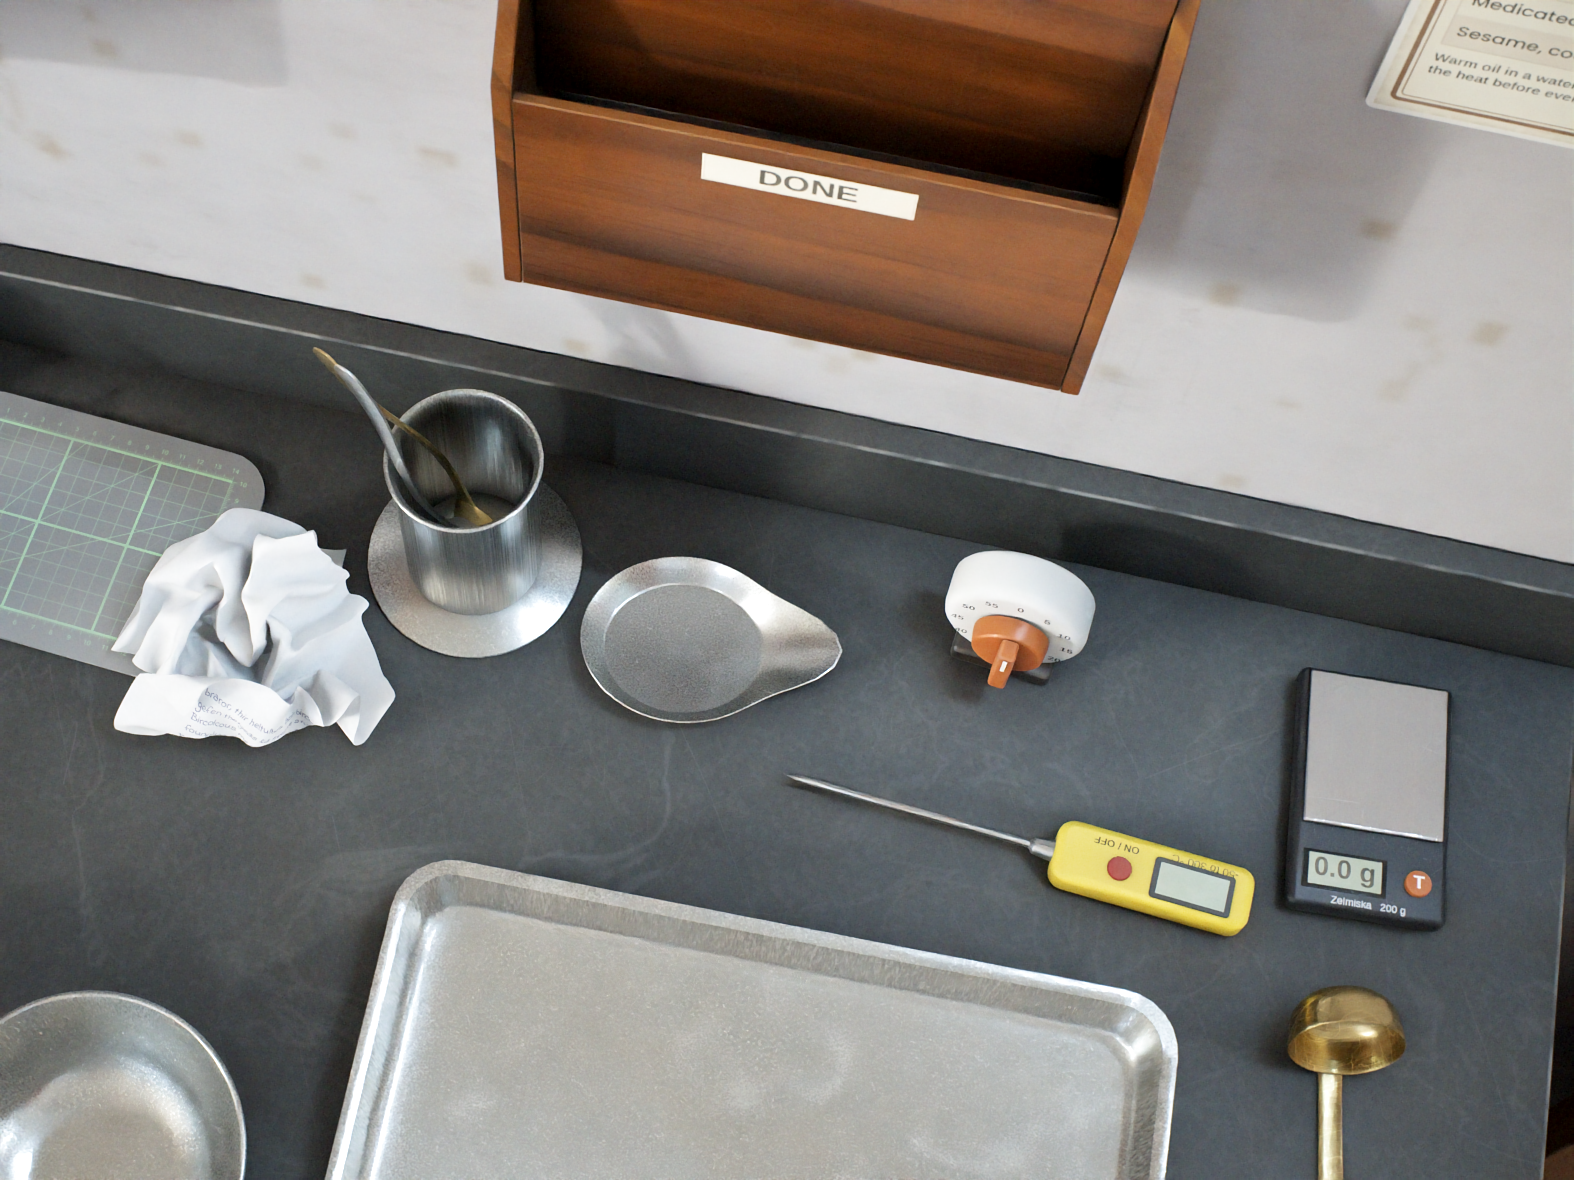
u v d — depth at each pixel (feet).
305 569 3.812
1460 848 3.778
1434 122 2.850
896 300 2.996
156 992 3.662
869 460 3.819
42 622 3.909
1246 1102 3.605
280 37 3.240
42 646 3.891
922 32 2.695
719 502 4.023
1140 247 3.229
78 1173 3.538
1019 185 3.115
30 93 3.509
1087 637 3.779
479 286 3.727
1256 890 3.746
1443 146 2.886
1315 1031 3.630
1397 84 2.771
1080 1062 3.626
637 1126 3.580
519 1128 3.577
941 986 3.626
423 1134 3.572
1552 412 3.353
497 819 3.785
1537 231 2.992
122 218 3.784
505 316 3.793
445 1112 3.586
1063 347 3.005
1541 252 3.029
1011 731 3.855
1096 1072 3.620
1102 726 3.860
